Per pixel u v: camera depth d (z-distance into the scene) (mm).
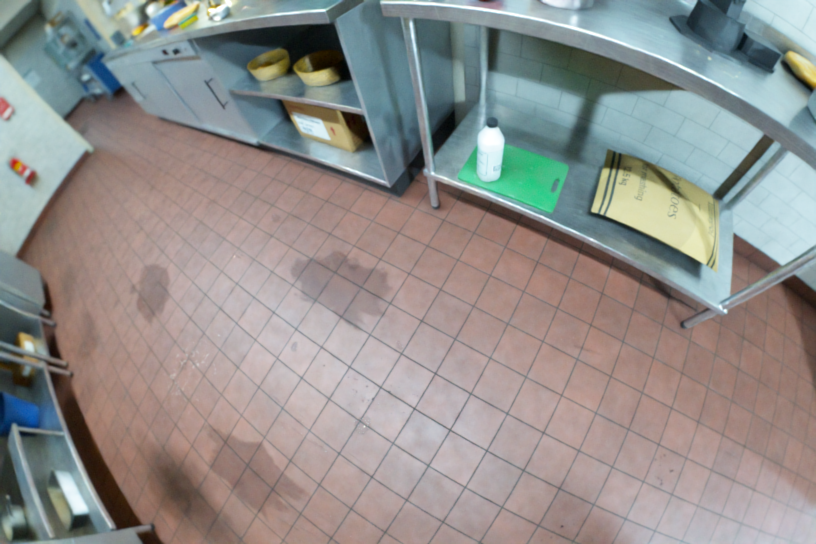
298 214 1493
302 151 1470
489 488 916
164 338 1331
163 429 1138
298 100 1078
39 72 3148
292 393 1141
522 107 1245
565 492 867
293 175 1618
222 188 1693
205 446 1088
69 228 2036
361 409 1085
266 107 1505
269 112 1540
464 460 967
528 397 1019
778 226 812
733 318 970
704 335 975
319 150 1450
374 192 1473
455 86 1341
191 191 1751
